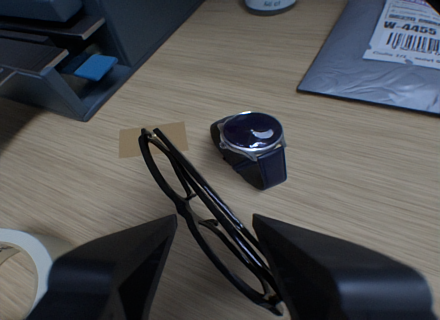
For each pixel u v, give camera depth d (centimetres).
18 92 29.2
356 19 27.2
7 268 22.2
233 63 30.0
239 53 30.7
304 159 22.3
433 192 19.1
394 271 5.9
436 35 23.4
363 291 5.7
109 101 30.5
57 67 28.9
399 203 19.1
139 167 25.0
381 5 27.4
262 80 27.8
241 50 30.9
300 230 9.7
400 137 21.7
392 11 26.0
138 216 22.4
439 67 21.5
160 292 19.0
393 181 20.0
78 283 7.0
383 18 25.7
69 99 25.4
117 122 28.5
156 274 10.8
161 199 22.9
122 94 30.7
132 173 24.8
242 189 22.0
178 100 28.6
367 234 18.5
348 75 23.8
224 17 34.9
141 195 23.4
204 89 28.7
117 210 23.1
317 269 6.8
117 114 29.1
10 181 27.0
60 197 24.9
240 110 26.3
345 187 20.5
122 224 22.3
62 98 25.0
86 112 28.4
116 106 29.8
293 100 25.7
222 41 32.4
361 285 5.8
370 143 22.0
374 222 18.8
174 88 29.6
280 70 28.1
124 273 7.7
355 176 20.8
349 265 6.3
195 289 18.7
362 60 23.7
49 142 28.9
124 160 25.7
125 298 9.7
